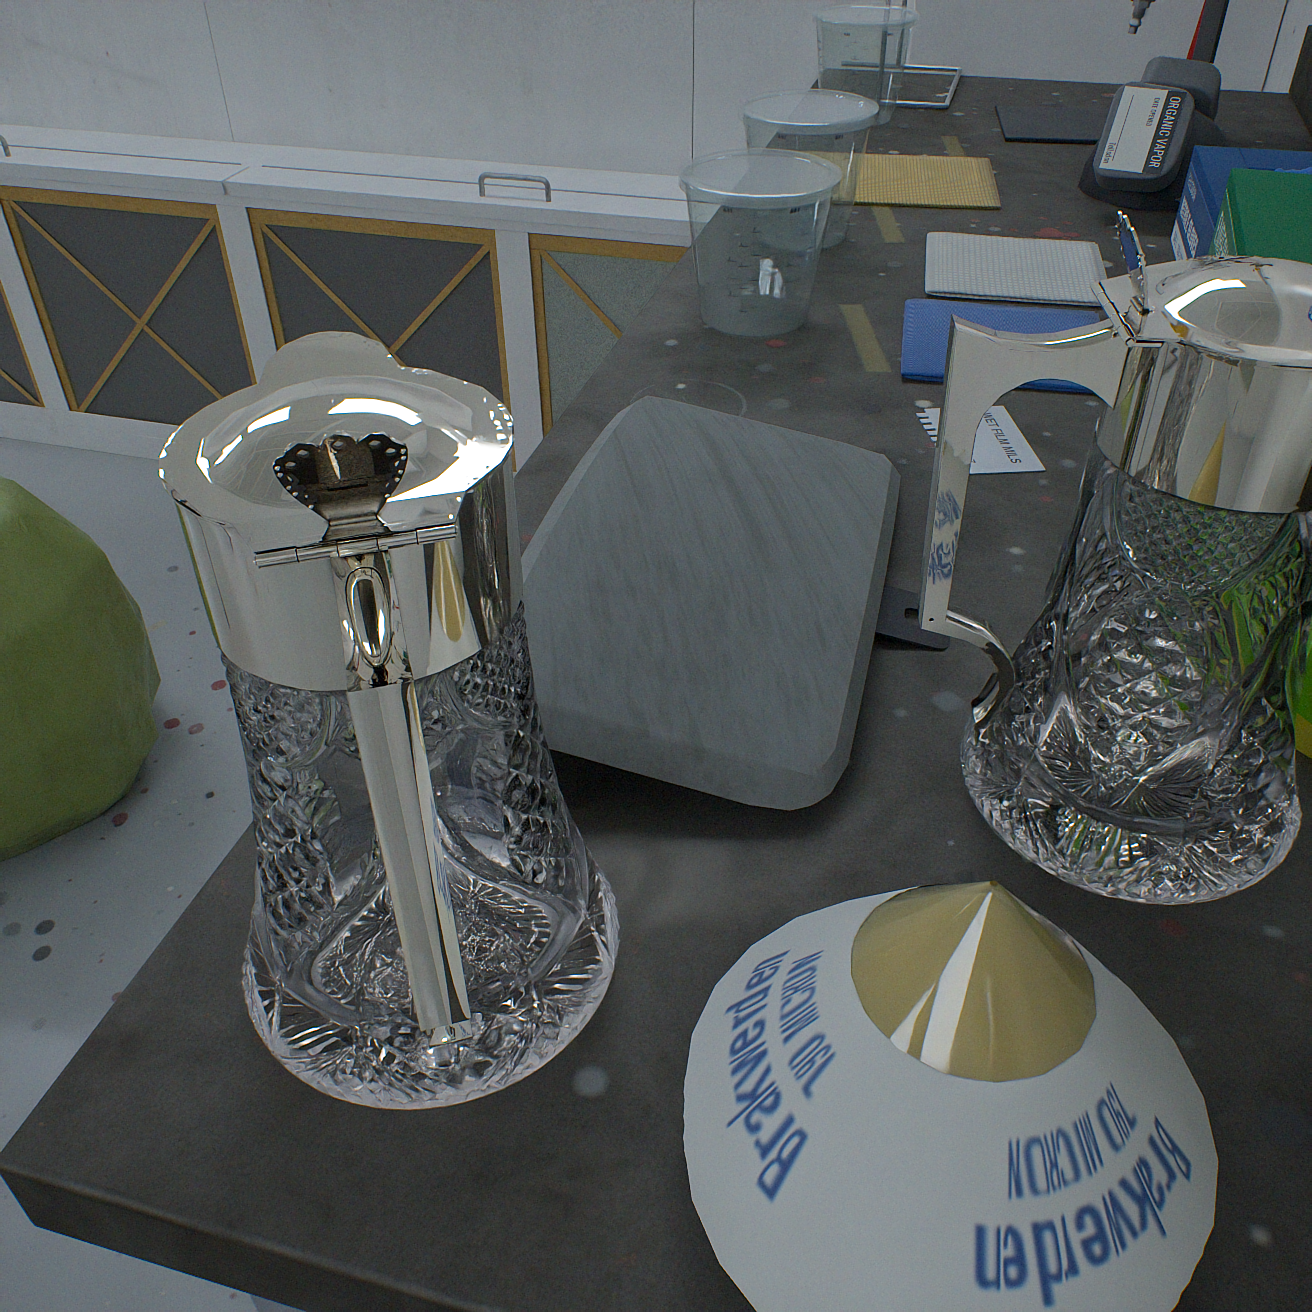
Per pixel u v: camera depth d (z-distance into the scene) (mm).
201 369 2418
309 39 2188
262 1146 369
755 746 478
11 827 1600
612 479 588
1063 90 1397
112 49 2305
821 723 488
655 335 851
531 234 2047
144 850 1685
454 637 301
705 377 796
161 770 1814
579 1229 348
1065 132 1238
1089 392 772
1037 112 1301
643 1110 377
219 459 288
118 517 2394
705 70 2033
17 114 2446
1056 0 1663
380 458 257
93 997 1491
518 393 2232
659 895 446
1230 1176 359
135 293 2352
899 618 575
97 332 2435
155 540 2325
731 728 483
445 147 2239
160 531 2351
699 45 2012
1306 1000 407
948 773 496
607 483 584
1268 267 359
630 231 1987
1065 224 1030
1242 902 441
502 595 312
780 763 475
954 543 414
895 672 549
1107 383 375
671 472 603
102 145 2336
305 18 2167
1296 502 358
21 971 1523
